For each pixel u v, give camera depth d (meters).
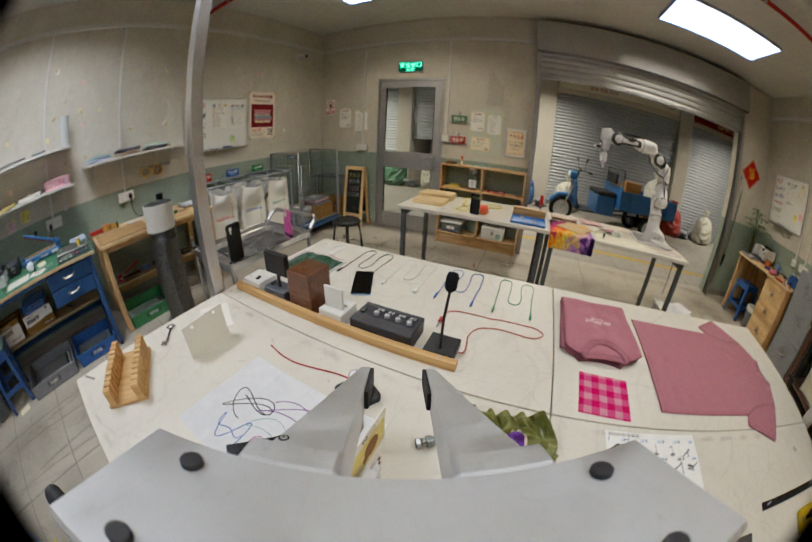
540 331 0.909
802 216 1.105
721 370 0.602
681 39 1.642
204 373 0.627
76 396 0.851
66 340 1.099
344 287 1.129
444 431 0.086
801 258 1.122
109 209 1.635
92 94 1.149
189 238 2.536
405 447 0.527
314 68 3.662
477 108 3.260
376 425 0.475
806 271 0.913
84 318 1.434
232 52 2.393
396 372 0.736
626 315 0.989
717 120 1.954
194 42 0.634
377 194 4.196
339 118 4.016
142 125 1.756
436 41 3.123
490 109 3.205
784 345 1.044
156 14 1.373
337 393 0.115
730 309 2.235
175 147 2.173
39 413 0.513
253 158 3.177
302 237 1.472
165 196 2.200
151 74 1.643
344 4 2.529
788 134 1.185
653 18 1.557
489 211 2.365
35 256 0.855
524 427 0.529
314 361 0.745
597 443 0.498
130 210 1.854
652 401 0.578
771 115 1.450
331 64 3.755
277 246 1.314
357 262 1.345
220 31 2.119
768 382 0.451
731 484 0.237
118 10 0.977
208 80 2.267
